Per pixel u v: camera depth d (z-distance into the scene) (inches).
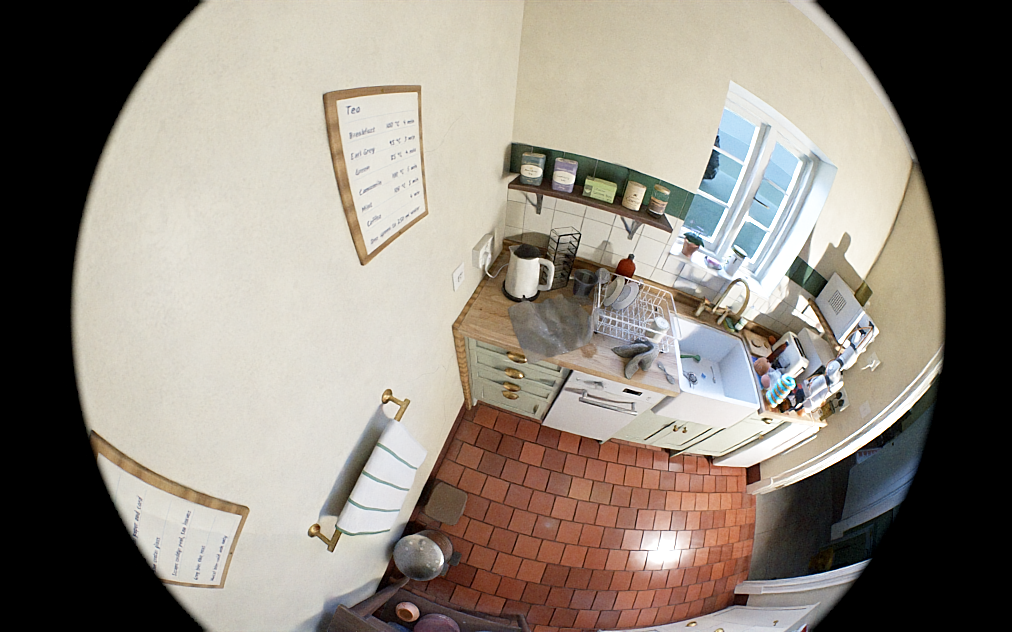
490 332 38.88
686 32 13.78
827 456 18.18
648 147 31.43
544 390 47.26
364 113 10.62
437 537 35.93
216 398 6.30
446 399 46.37
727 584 21.65
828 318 23.91
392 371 25.15
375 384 22.37
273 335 10.29
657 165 32.92
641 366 35.50
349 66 7.77
